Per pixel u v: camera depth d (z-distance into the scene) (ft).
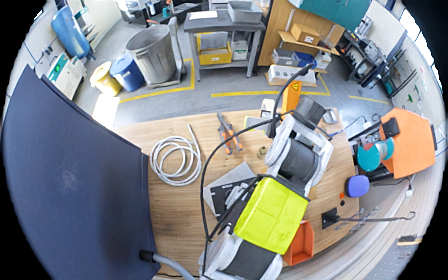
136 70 5.016
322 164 0.519
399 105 5.908
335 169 1.718
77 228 0.376
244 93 5.683
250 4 3.565
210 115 1.966
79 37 4.310
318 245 1.313
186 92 5.650
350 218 1.036
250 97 5.625
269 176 0.504
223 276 0.332
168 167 1.700
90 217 0.541
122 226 0.870
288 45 4.584
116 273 0.484
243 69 6.199
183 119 1.937
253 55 4.731
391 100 7.023
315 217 1.480
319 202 1.554
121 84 5.124
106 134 0.924
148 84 5.510
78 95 5.833
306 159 0.520
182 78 5.934
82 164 0.602
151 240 1.271
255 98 5.617
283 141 0.549
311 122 0.613
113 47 7.513
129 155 1.277
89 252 0.368
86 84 6.143
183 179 1.657
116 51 7.204
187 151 1.781
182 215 1.500
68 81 4.599
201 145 1.814
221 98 5.567
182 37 7.260
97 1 4.955
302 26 3.394
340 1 1.611
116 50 7.261
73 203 0.428
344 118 5.522
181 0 7.639
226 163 1.742
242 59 5.483
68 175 0.449
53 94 0.326
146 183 1.560
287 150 0.540
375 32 3.244
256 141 1.850
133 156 1.357
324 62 4.557
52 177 0.306
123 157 1.159
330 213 1.460
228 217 0.798
